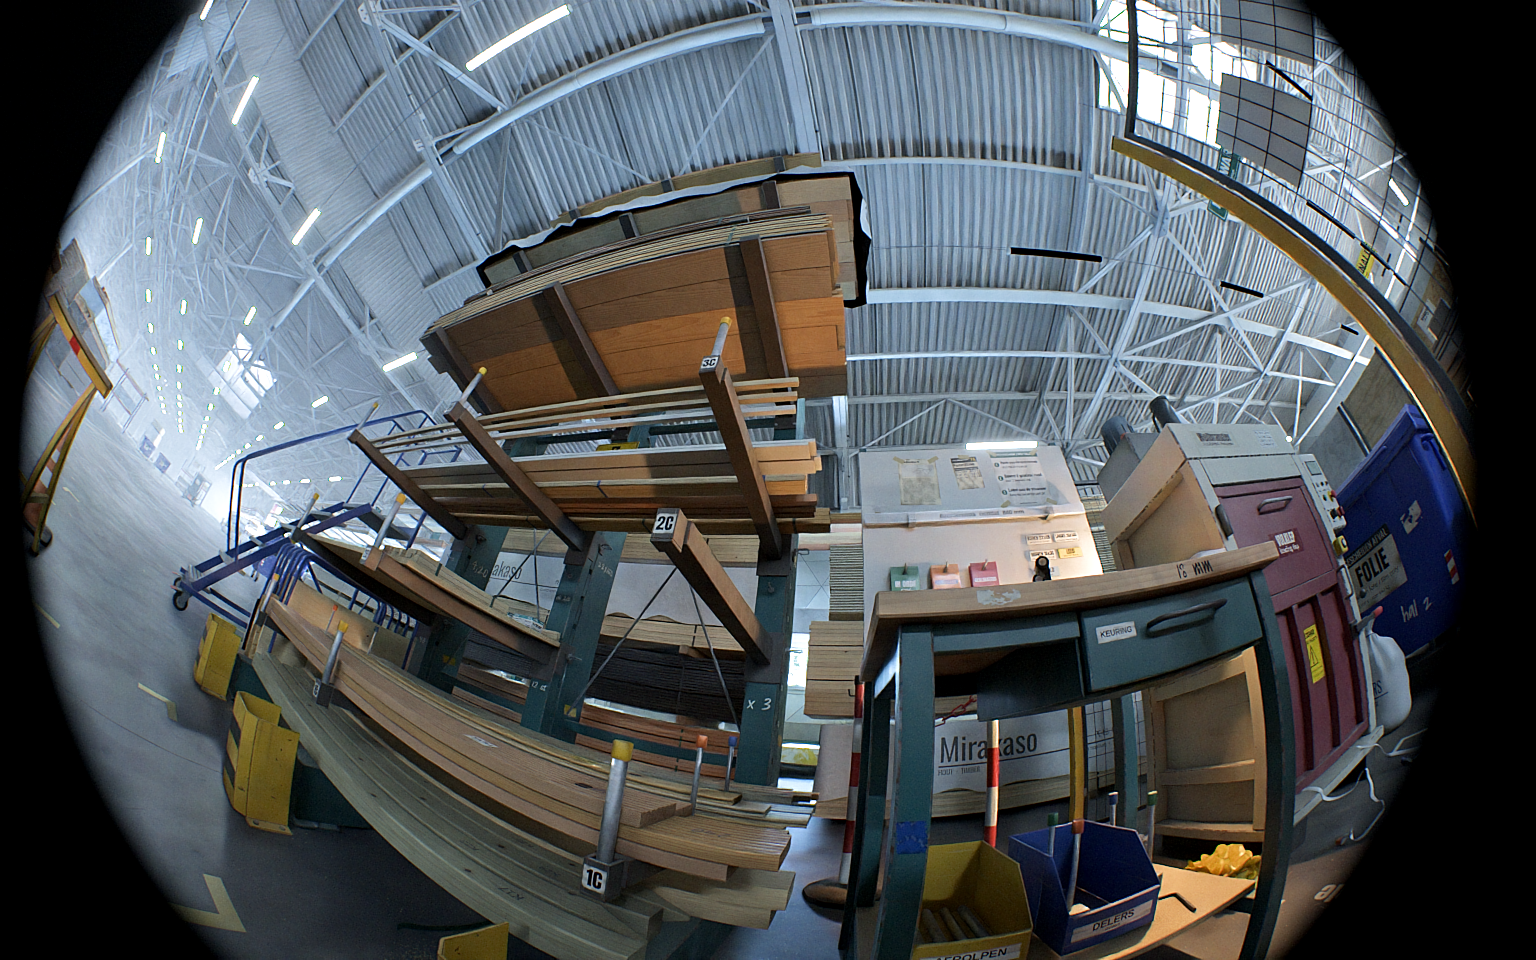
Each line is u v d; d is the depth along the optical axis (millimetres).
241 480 1221
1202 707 649
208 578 891
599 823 445
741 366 2085
